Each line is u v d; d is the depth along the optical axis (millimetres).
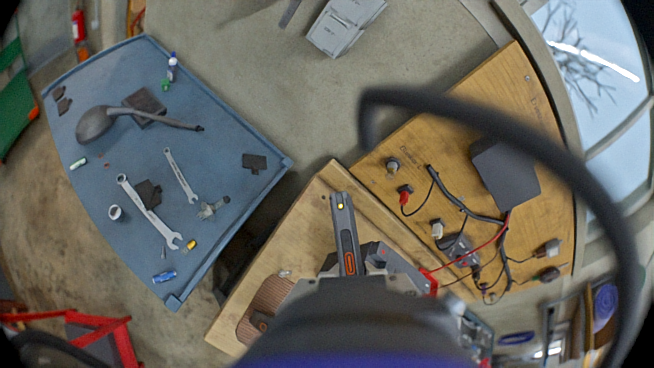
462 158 323
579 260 256
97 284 535
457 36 226
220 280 991
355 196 528
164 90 424
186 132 427
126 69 365
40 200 375
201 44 434
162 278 270
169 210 341
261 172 501
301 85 421
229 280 876
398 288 127
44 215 383
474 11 181
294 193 705
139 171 327
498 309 673
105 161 279
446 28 226
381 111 385
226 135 488
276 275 368
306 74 397
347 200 235
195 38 425
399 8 238
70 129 221
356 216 554
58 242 426
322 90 409
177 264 308
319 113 452
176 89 450
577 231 236
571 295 344
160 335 643
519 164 226
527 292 500
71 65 641
